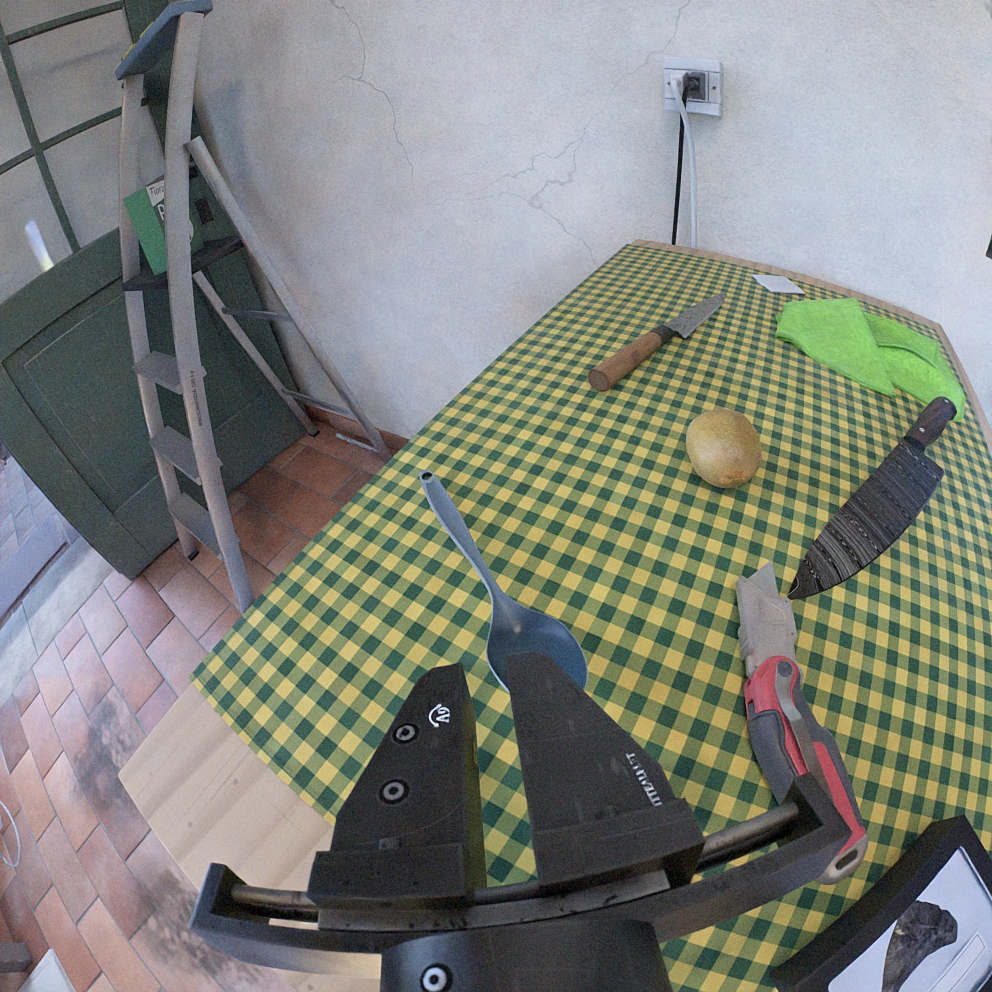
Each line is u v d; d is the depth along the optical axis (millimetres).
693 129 491
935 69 220
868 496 240
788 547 234
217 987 470
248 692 210
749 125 442
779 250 548
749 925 110
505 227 785
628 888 66
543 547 257
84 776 800
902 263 434
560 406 345
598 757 101
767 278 494
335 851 77
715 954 105
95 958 440
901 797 125
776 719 154
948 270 388
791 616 192
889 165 356
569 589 237
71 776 792
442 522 270
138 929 533
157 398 1076
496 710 196
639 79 473
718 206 557
